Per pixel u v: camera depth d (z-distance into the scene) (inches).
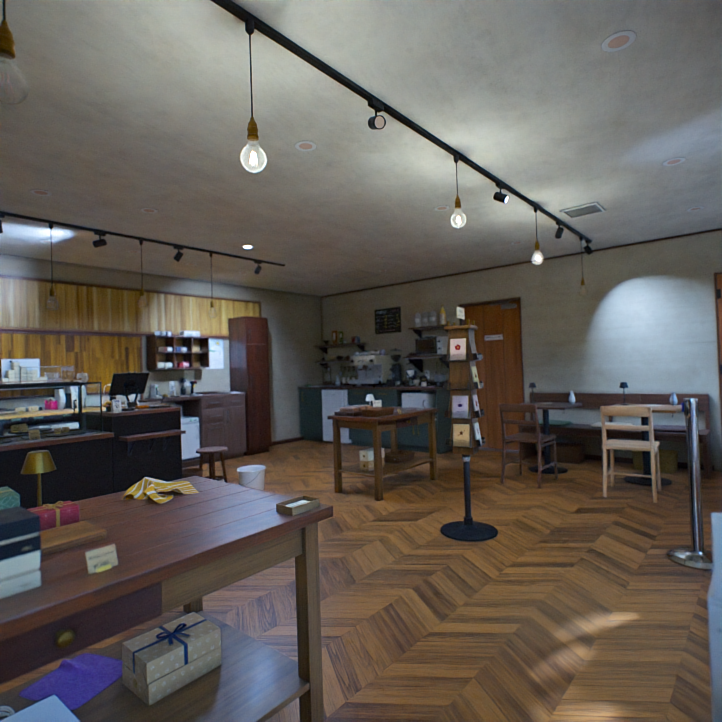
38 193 133.37
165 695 55.71
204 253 206.84
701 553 109.29
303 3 67.55
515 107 96.95
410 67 82.83
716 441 195.43
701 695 66.37
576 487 177.45
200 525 53.43
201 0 66.39
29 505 130.63
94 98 88.92
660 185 143.53
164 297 249.61
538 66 83.75
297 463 240.70
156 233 175.21
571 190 145.24
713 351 195.89
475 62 82.06
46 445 134.25
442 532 132.90
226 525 53.13
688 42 78.69
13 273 199.90
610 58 82.19
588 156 121.42
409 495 174.12
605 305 221.63
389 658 77.16
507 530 134.32
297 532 57.47
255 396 269.95
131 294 236.56
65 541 47.43
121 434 150.20
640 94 93.71
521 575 105.64
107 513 59.32
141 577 41.10
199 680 58.46
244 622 89.73
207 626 61.87
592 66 84.26
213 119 97.68
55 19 69.01
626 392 216.29
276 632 85.94
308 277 268.48
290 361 315.19
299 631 58.39
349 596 98.58
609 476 192.48
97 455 144.37
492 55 80.34
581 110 98.97
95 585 38.97
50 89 85.70
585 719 62.65
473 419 132.45
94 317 223.01
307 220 165.86
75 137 103.14
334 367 331.67
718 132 110.73
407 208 156.76
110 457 147.20
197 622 62.86
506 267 251.99
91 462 143.01
